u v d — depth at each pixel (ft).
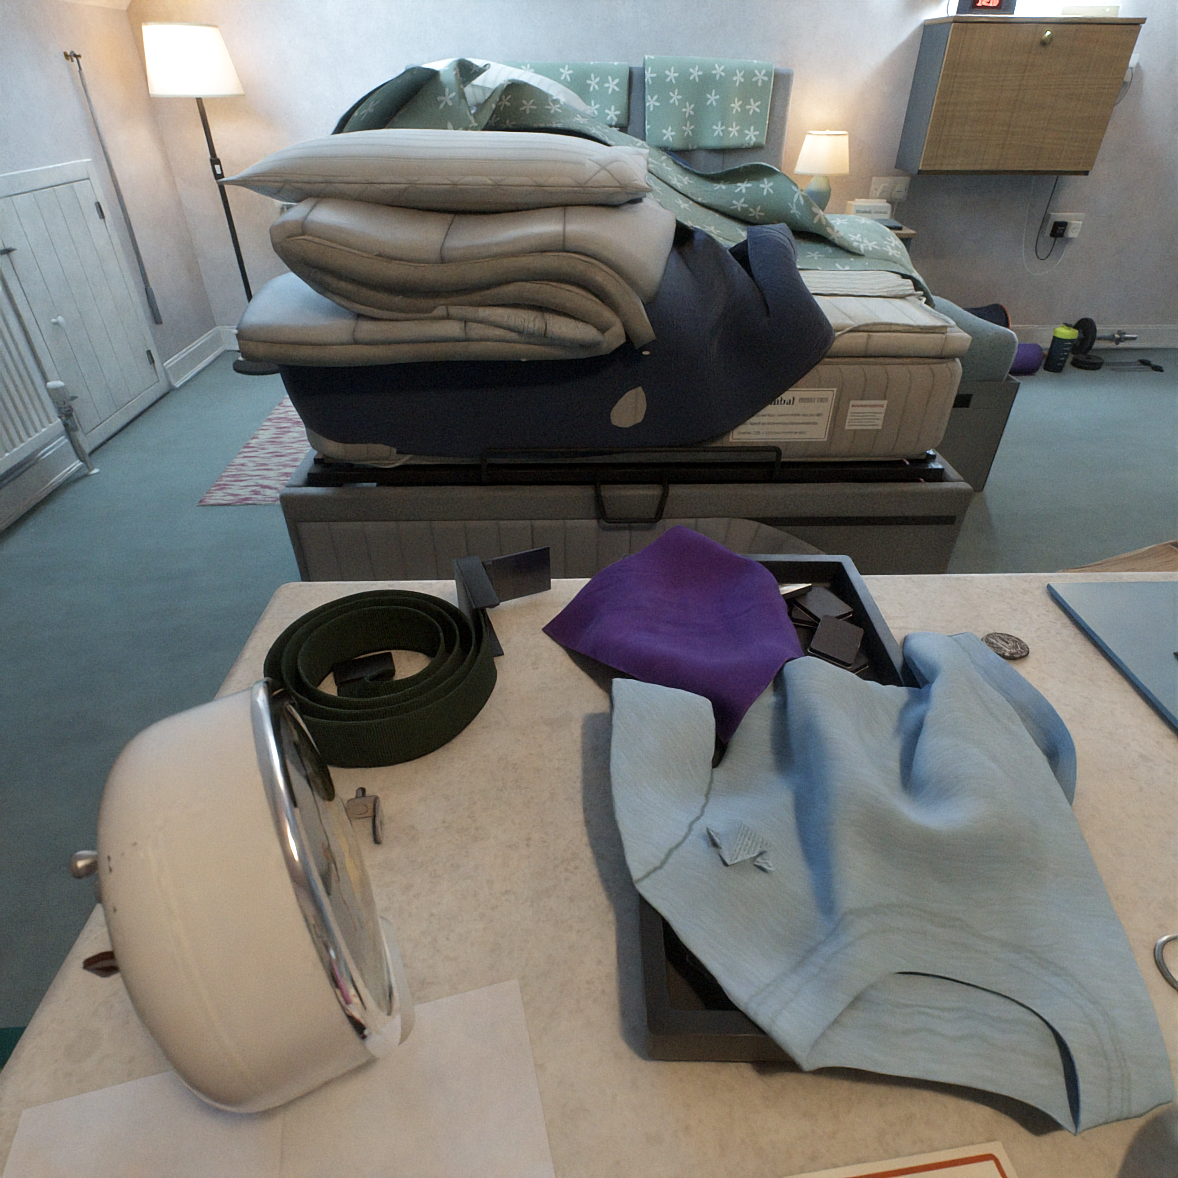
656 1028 0.803
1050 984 0.839
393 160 4.060
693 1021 0.809
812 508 5.097
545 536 5.137
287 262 3.888
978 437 6.991
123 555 6.259
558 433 4.786
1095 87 8.695
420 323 4.139
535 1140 0.789
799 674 1.115
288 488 4.975
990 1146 0.785
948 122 8.852
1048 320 11.093
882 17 8.919
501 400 4.670
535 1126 0.799
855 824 0.923
